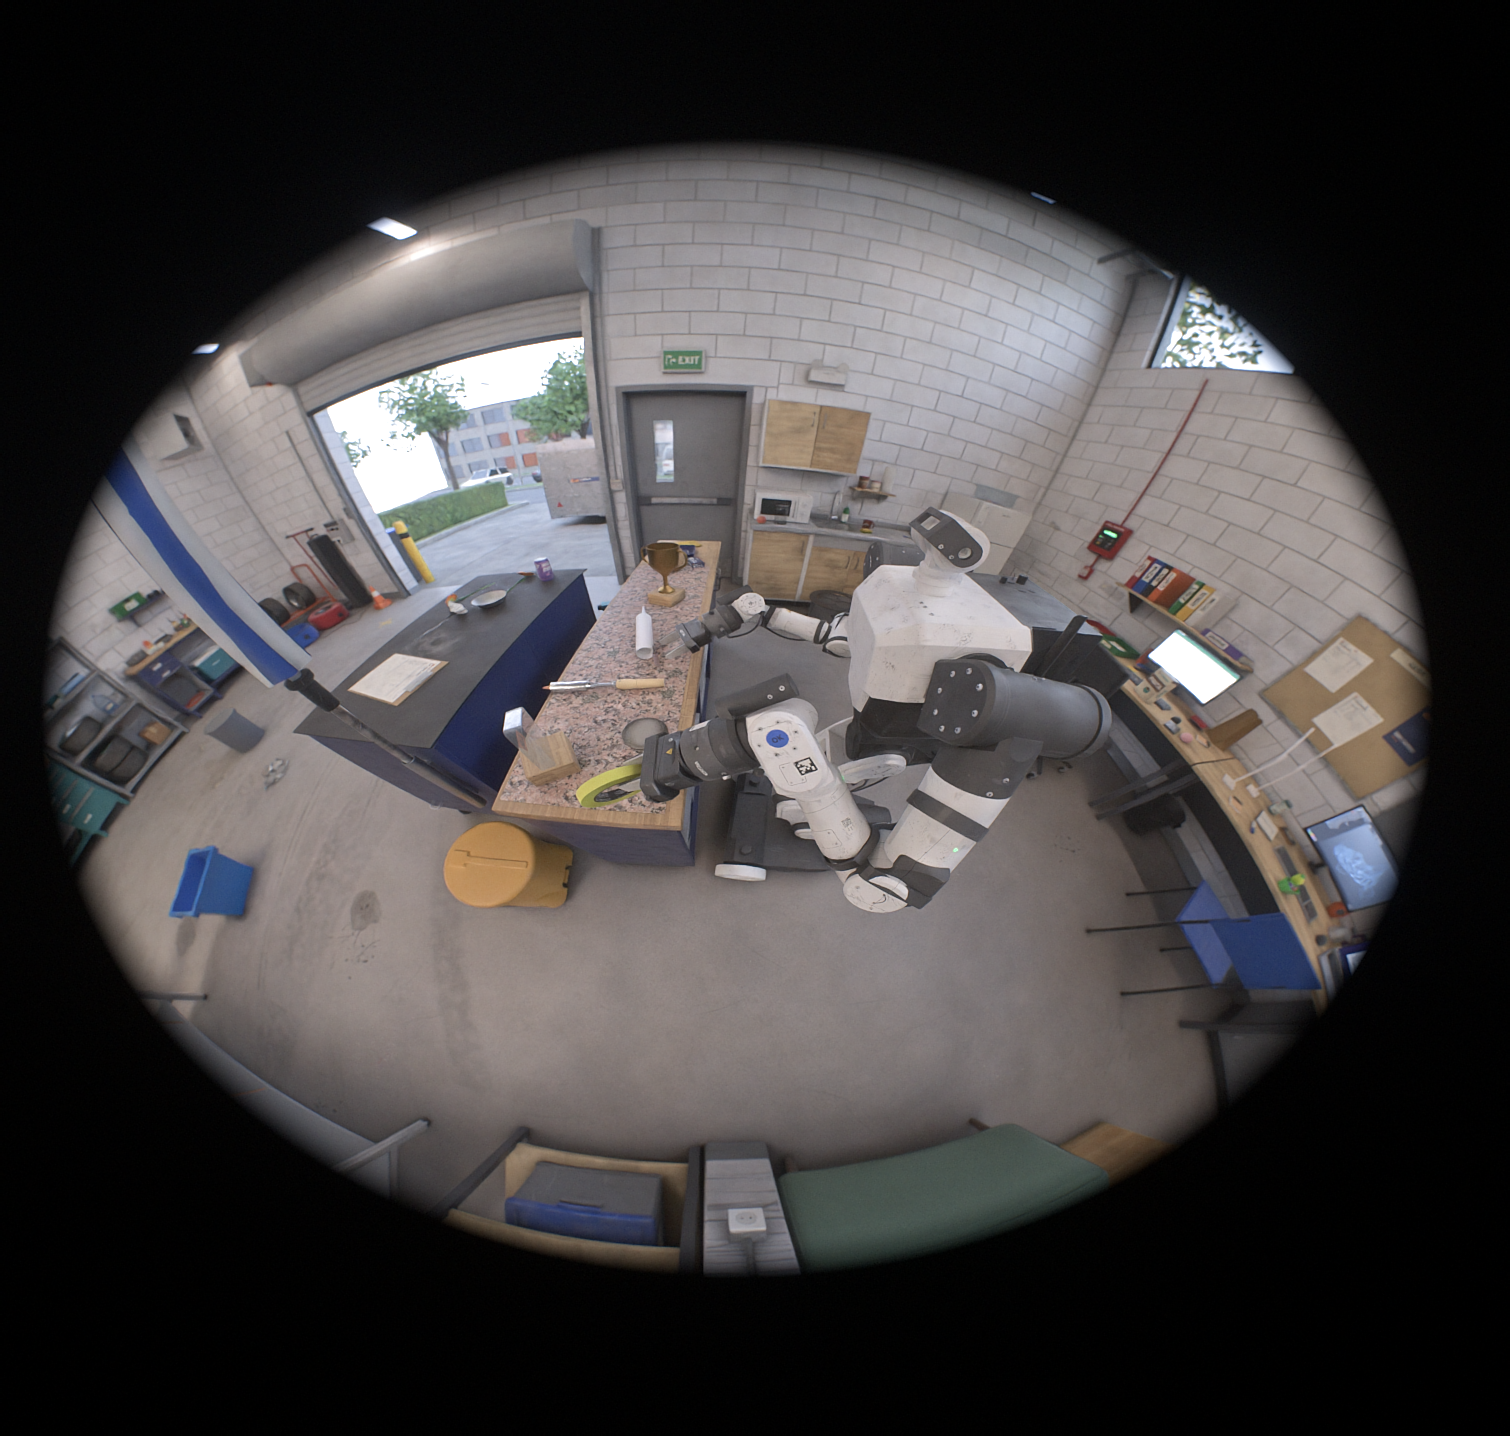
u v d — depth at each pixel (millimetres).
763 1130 491
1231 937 390
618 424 1900
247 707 1595
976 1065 610
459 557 4199
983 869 1250
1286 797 613
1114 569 1686
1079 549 1957
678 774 381
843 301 1065
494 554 4190
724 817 1442
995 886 1183
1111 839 1310
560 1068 609
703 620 794
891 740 578
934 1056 666
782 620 787
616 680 809
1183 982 617
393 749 587
